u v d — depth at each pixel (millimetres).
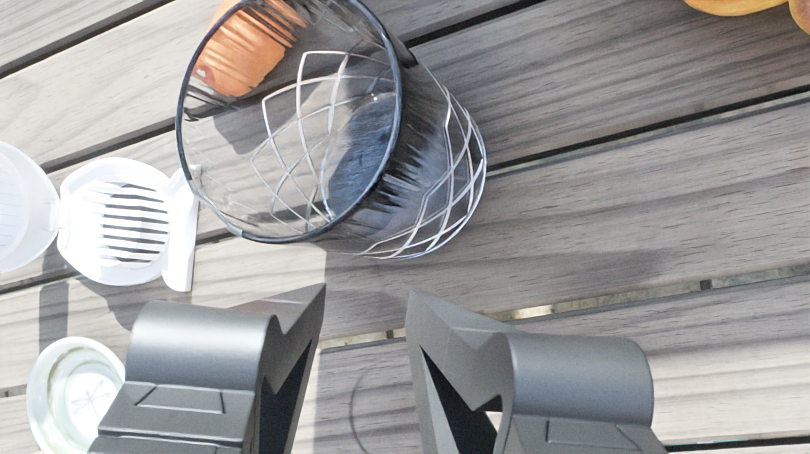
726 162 319
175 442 90
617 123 336
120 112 464
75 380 493
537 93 350
